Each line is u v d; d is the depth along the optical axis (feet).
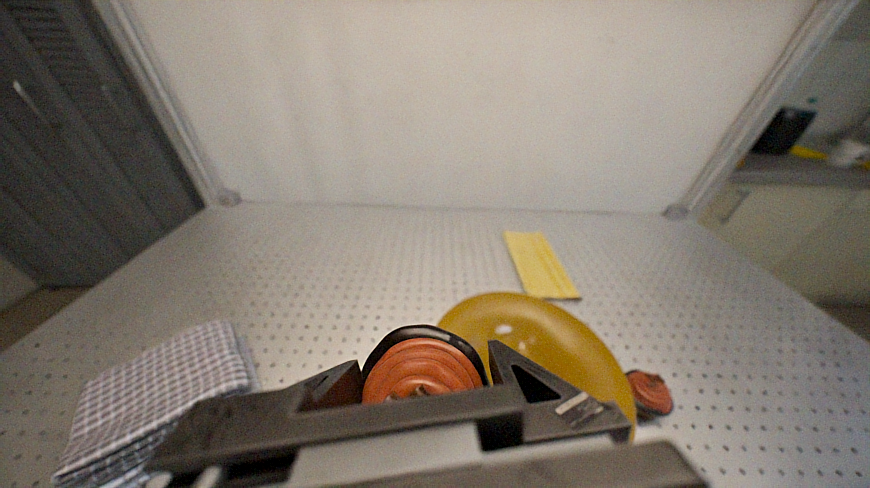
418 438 0.196
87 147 3.666
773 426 1.262
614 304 1.832
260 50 2.028
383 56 2.043
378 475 0.177
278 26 1.938
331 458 0.190
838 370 1.497
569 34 1.950
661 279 2.046
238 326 1.605
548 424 0.266
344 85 2.161
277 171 2.604
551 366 1.369
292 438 0.199
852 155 3.730
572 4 1.850
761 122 2.179
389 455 0.188
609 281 2.011
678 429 1.240
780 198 3.966
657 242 2.436
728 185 3.828
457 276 2.004
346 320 1.662
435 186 2.684
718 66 2.055
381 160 2.540
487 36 1.964
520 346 1.470
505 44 1.989
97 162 3.791
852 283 5.106
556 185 2.666
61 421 1.191
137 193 4.090
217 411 0.229
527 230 2.529
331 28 1.945
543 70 2.082
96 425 1.021
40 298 5.281
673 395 1.361
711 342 1.616
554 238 2.437
